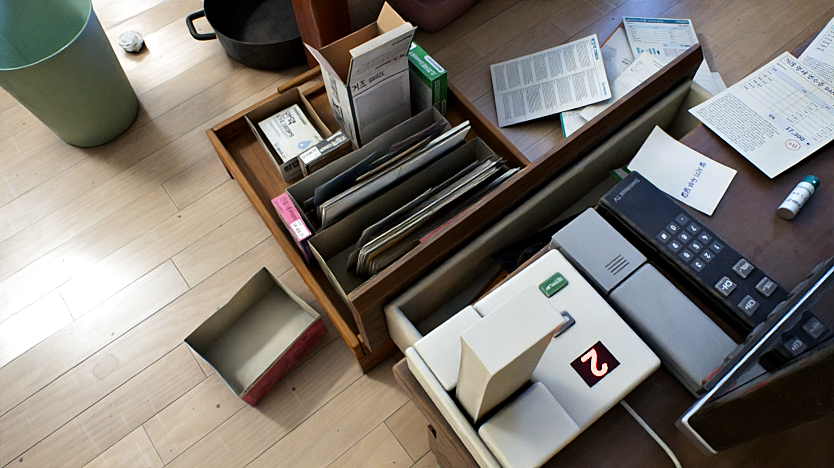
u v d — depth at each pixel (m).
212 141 0.953
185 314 0.955
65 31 1.088
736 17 1.242
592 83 1.076
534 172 0.627
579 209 0.738
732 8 1.255
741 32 1.220
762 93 0.586
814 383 0.265
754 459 0.428
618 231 0.519
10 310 0.966
